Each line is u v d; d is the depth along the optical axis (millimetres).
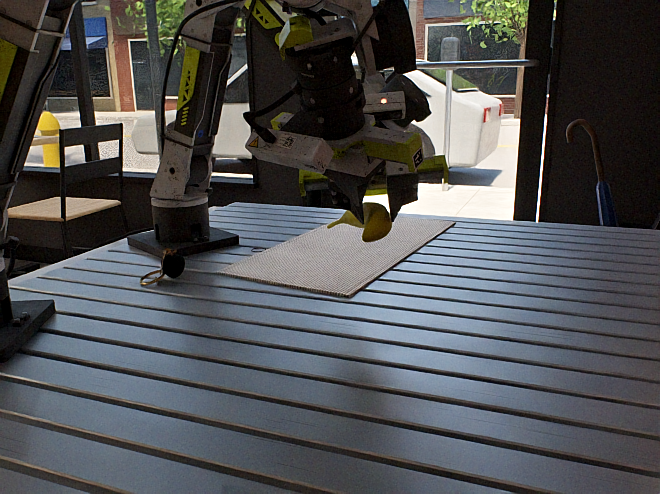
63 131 2373
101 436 466
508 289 779
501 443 451
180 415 497
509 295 757
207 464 432
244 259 914
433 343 620
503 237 1045
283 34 551
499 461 426
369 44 534
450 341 624
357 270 853
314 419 482
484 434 459
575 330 653
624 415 482
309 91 566
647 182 2121
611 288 777
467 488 398
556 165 2224
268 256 928
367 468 420
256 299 754
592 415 483
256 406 503
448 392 522
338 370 564
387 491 396
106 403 511
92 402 513
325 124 584
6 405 510
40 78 589
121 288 810
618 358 581
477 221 1162
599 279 818
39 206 2717
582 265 876
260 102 2633
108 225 3167
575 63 2113
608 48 2061
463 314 697
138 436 462
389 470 417
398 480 407
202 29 860
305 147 535
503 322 680
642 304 720
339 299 750
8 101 549
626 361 575
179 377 555
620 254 937
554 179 2240
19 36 537
